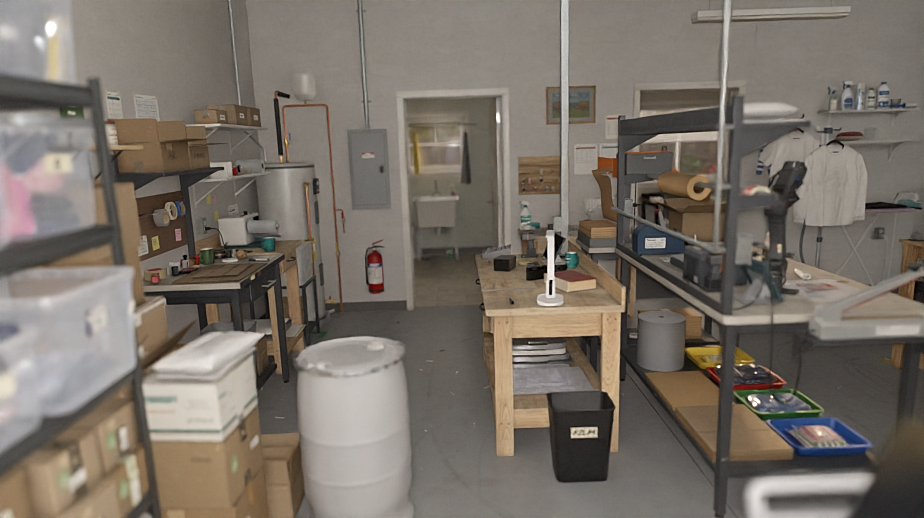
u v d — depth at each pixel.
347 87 5.498
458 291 6.593
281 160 5.201
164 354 2.396
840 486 1.110
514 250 5.808
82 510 1.673
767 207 2.438
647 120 3.189
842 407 3.520
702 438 2.665
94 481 1.803
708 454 2.611
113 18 3.230
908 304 2.419
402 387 2.455
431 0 5.364
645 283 6.682
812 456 2.584
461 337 5.020
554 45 5.451
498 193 5.860
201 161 3.626
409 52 5.447
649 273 3.216
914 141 5.458
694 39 5.457
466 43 5.438
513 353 3.688
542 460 3.041
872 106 5.485
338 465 2.339
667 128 2.887
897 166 5.700
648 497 2.699
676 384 3.315
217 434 2.127
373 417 2.333
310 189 5.159
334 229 5.747
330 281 5.844
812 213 4.854
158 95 3.698
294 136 5.576
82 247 1.728
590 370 3.576
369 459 2.352
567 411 2.731
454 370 4.291
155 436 2.148
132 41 3.416
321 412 2.315
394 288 5.865
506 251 4.179
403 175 5.643
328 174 5.647
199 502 2.182
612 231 3.907
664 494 2.718
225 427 2.156
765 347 4.553
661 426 3.359
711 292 2.703
